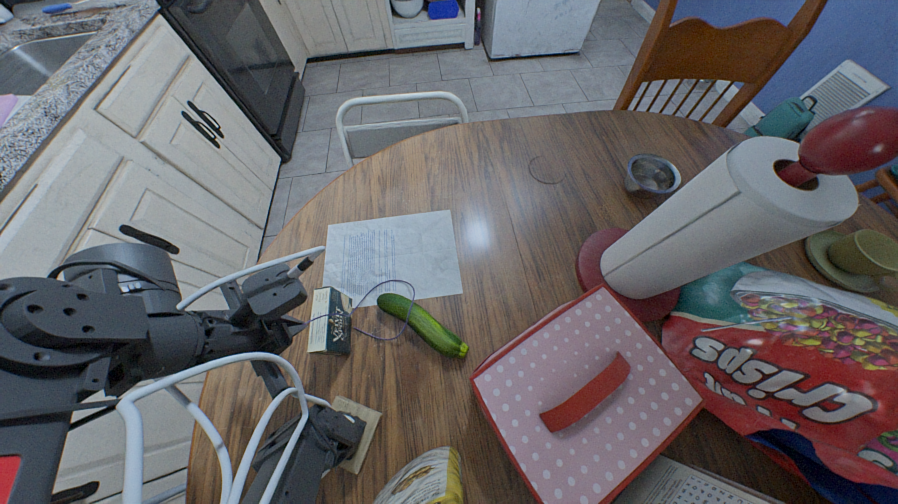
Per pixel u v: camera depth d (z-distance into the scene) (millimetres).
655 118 719
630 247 406
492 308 489
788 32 606
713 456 378
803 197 227
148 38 875
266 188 1423
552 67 2137
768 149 254
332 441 297
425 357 453
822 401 338
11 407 105
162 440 758
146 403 732
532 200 598
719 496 265
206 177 1041
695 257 315
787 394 360
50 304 128
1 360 109
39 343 121
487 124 717
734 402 338
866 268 455
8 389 107
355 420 382
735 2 1768
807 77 1476
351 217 587
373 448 394
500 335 467
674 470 329
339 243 558
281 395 229
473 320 480
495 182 623
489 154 665
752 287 422
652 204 587
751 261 518
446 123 771
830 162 202
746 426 301
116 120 747
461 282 513
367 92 2032
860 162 190
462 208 591
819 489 273
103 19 815
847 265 474
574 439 309
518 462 298
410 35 2095
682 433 393
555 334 364
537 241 550
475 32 2215
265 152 1450
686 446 385
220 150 1129
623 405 323
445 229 567
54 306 129
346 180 637
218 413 418
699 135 686
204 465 386
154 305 192
